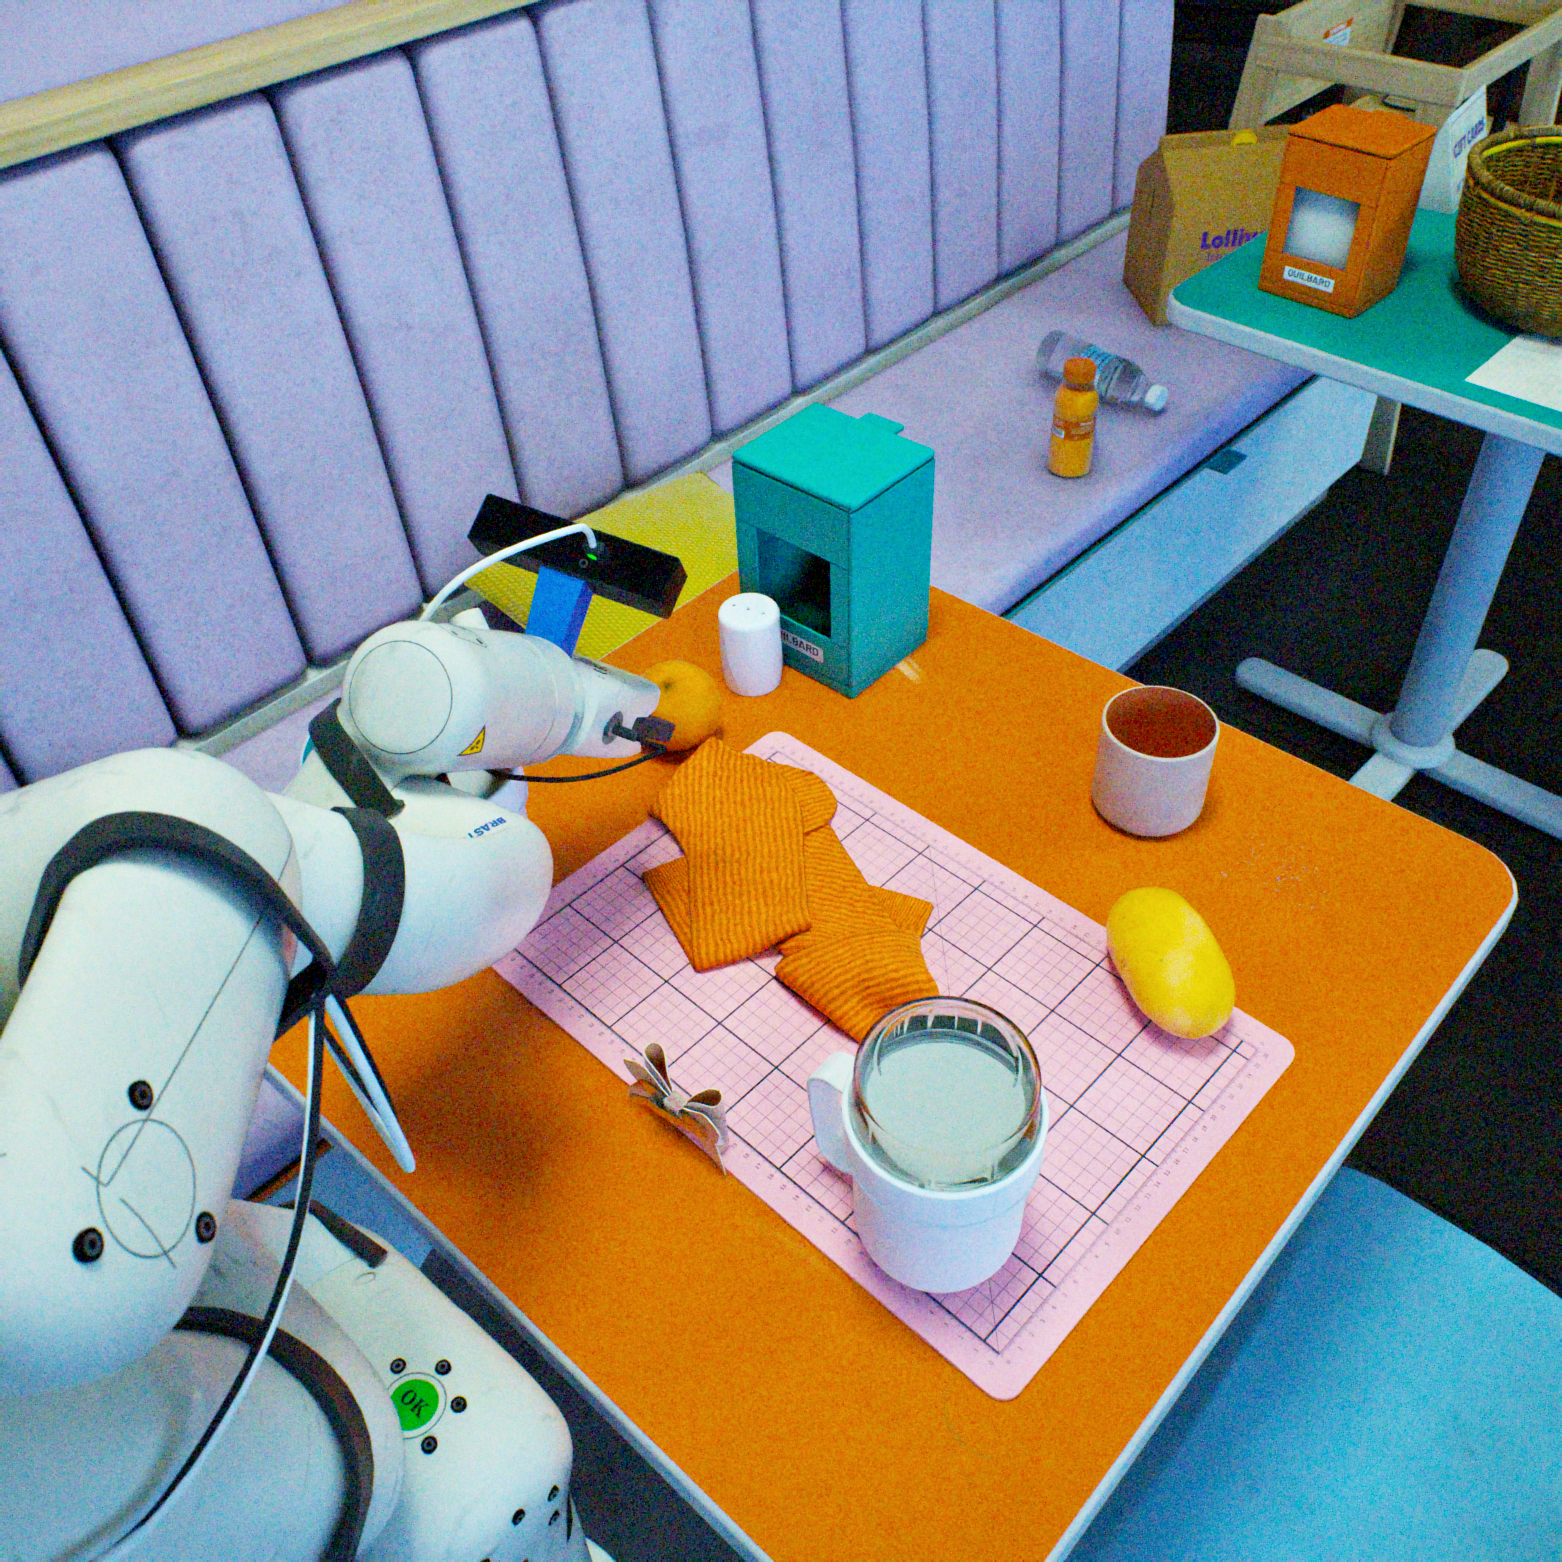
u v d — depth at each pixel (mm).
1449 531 2603
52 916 402
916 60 2010
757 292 1947
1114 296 2325
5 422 1312
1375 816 1041
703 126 1778
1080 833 1039
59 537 1383
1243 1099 867
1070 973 941
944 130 2104
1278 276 1644
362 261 1512
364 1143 870
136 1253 357
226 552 1517
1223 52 4603
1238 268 1716
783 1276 798
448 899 624
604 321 1781
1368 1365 1052
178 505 1459
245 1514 458
